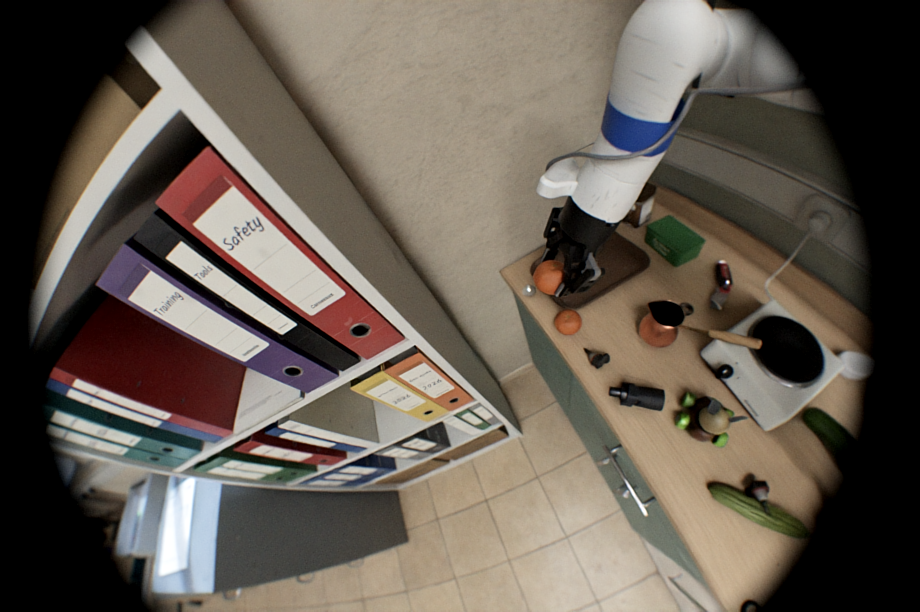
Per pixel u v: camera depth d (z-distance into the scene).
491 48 0.371
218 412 0.401
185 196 0.156
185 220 0.168
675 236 0.534
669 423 0.392
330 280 0.266
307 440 0.530
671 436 0.379
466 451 1.144
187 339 0.403
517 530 1.018
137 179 0.149
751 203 0.425
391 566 1.089
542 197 0.651
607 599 0.724
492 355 1.186
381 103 0.391
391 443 0.683
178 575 0.424
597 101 0.494
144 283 0.181
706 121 0.425
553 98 0.468
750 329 0.358
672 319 0.472
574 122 0.520
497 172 0.561
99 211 0.125
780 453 0.277
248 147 0.151
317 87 0.339
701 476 0.323
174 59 0.095
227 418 0.413
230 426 0.410
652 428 0.401
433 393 0.545
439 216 0.597
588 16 0.354
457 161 0.514
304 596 1.092
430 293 0.724
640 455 0.386
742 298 0.440
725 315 0.442
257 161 0.157
